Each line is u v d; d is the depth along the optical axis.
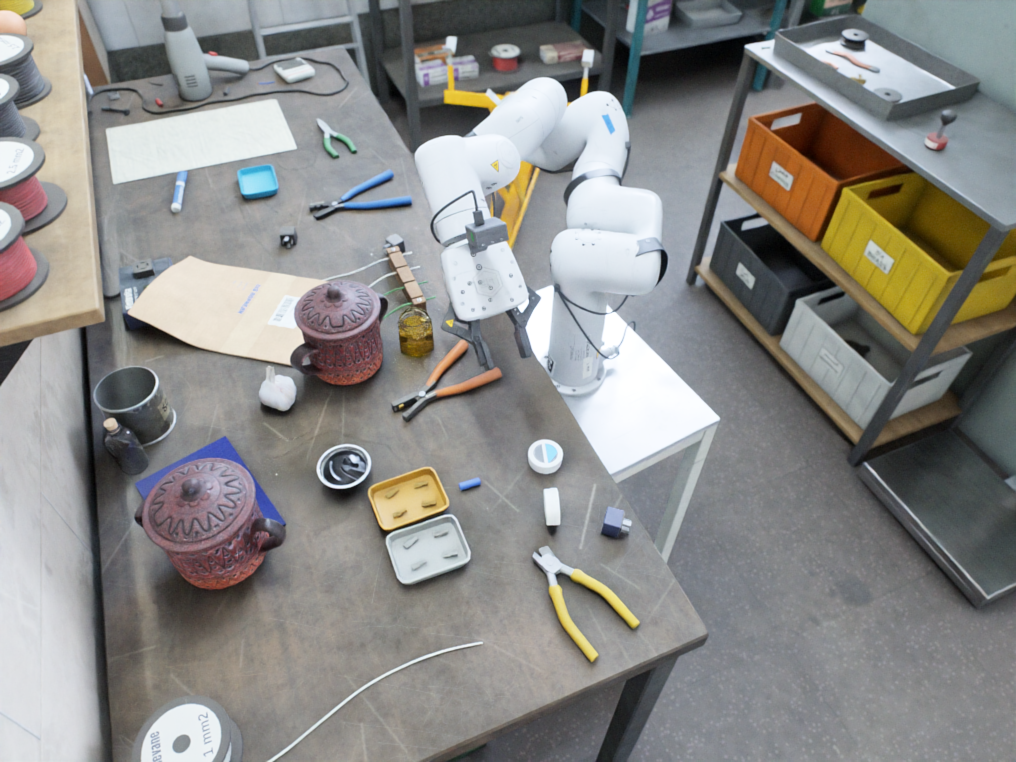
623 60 3.899
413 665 0.887
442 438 1.118
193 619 0.922
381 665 0.886
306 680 0.873
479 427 1.133
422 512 1.027
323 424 1.133
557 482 1.067
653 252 1.128
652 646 0.906
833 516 2.029
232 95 1.830
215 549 0.862
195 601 0.938
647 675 1.015
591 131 1.274
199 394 1.171
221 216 1.491
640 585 0.960
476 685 0.872
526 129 1.131
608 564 0.980
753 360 2.427
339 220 1.486
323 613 0.929
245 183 1.566
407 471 1.076
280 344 1.242
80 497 1.017
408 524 1.005
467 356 1.235
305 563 0.975
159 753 0.767
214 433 1.119
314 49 3.104
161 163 1.614
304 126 1.733
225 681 0.871
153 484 1.050
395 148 1.673
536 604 0.941
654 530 1.992
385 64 3.310
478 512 1.031
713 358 2.431
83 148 0.841
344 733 0.834
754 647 1.779
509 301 0.979
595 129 1.269
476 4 3.467
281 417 1.142
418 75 3.179
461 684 0.872
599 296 1.221
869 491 2.086
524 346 0.994
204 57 1.782
